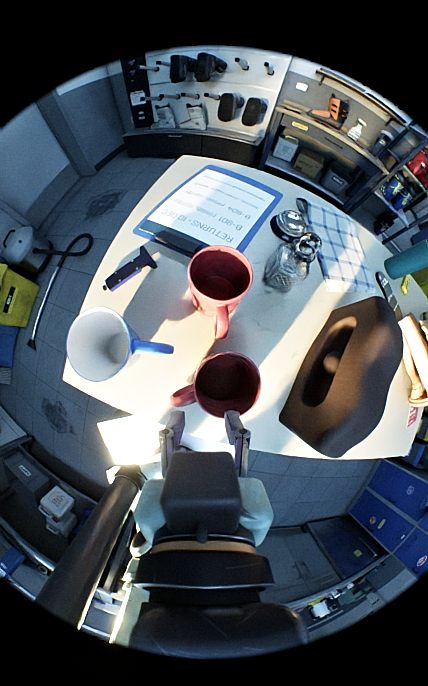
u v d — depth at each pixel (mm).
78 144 492
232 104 335
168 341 294
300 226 270
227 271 269
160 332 293
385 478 874
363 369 161
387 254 339
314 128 350
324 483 1075
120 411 552
